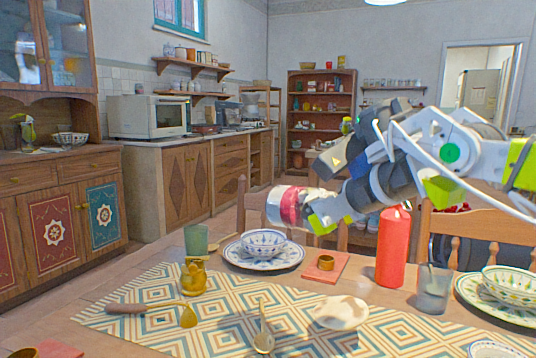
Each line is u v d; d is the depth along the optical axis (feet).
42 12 6.907
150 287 2.739
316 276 2.919
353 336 2.188
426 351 2.063
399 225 2.651
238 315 2.392
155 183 9.200
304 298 2.616
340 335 2.196
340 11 17.749
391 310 2.475
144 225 9.673
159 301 2.546
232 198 13.314
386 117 1.335
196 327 2.254
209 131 11.663
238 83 16.899
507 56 17.203
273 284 2.816
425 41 16.587
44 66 7.039
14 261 6.429
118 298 2.587
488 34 15.604
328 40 18.273
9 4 6.753
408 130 1.198
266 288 2.753
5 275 6.317
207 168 11.473
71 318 2.331
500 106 17.612
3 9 7.126
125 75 10.292
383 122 1.336
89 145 8.232
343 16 17.745
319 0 18.016
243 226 4.206
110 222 8.467
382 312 2.449
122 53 10.115
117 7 9.788
